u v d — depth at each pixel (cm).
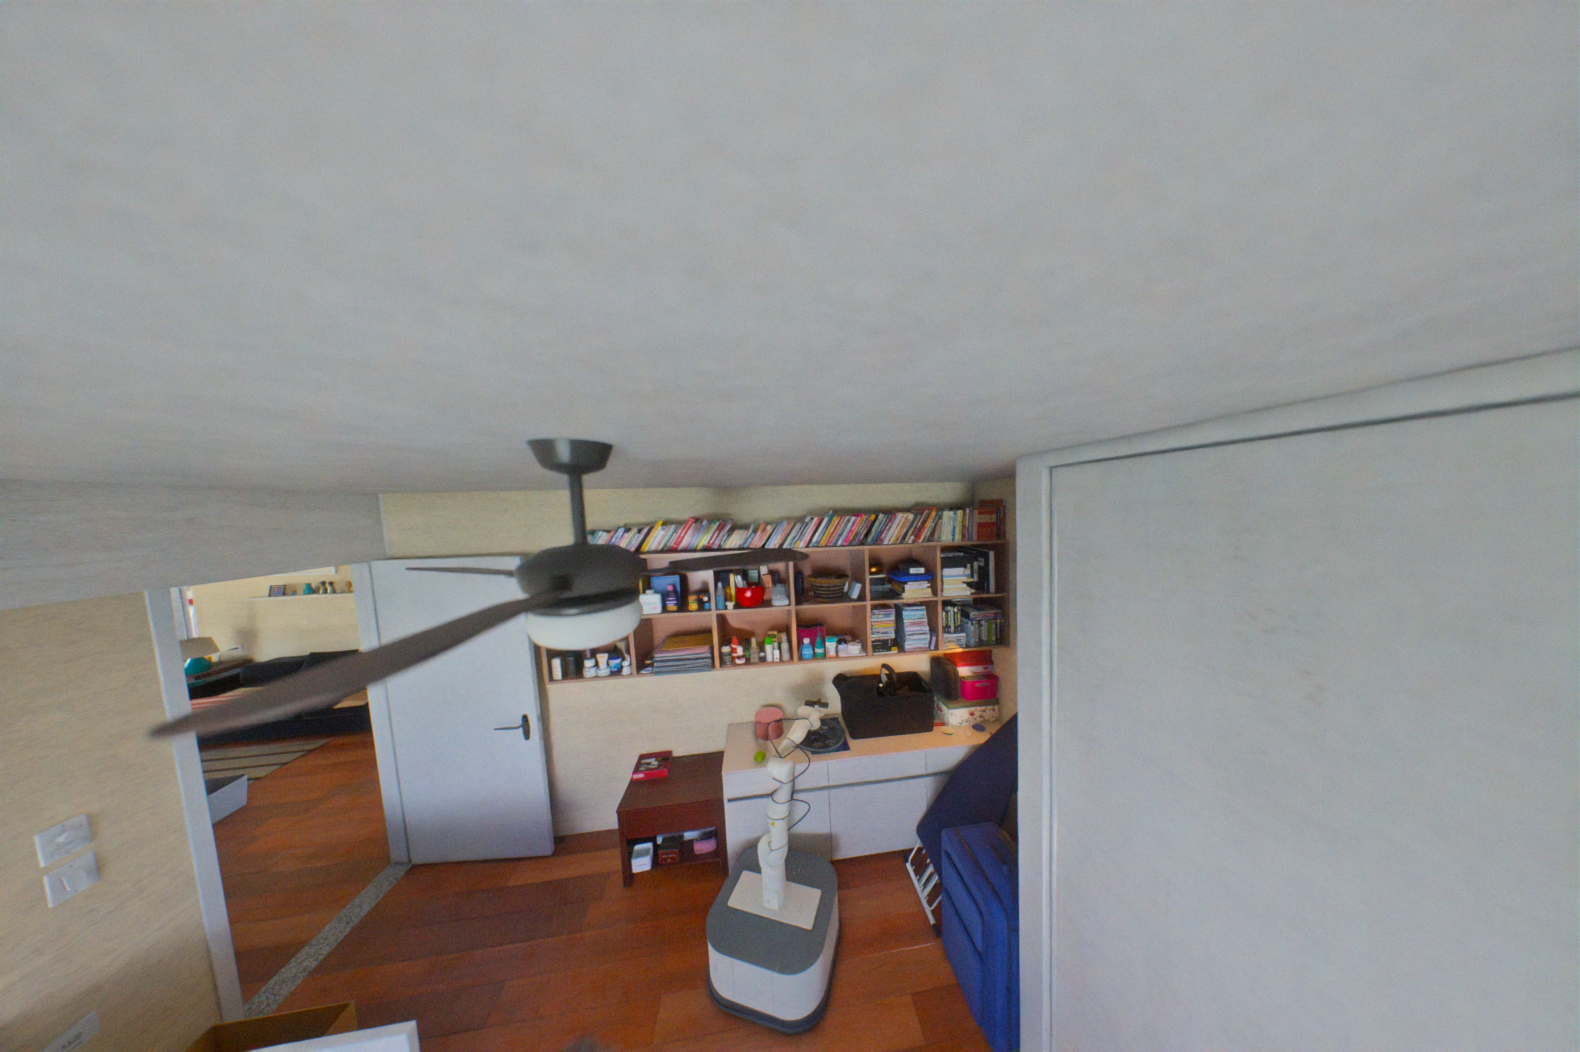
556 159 13.7
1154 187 15.7
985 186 15.4
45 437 54.3
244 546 143.3
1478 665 41.2
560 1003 144.3
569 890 187.4
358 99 11.6
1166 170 14.9
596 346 29.3
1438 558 43.2
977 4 9.8
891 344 30.4
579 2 9.5
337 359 30.4
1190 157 14.3
